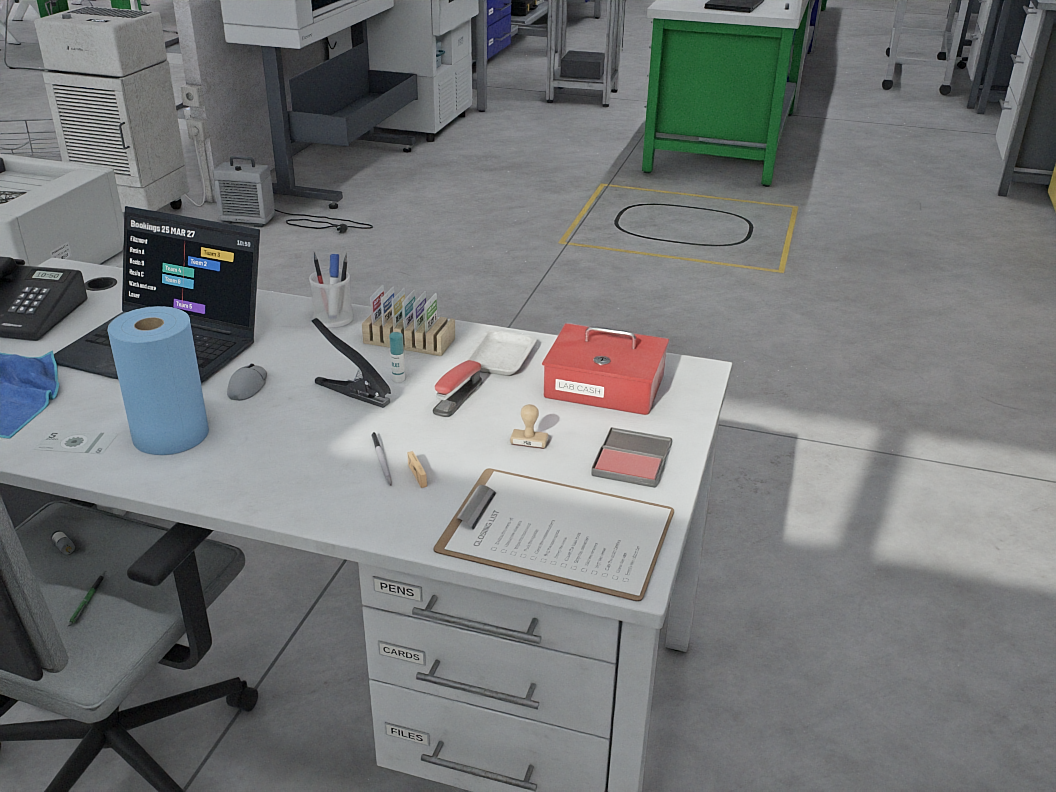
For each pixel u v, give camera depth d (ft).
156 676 7.480
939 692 7.448
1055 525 9.140
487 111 20.115
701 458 5.701
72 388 6.255
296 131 15.205
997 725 7.194
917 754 6.971
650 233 14.856
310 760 6.863
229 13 14.278
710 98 16.330
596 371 6.012
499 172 17.044
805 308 12.819
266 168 14.679
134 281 6.968
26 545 6.351
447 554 4.958
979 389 11.167
